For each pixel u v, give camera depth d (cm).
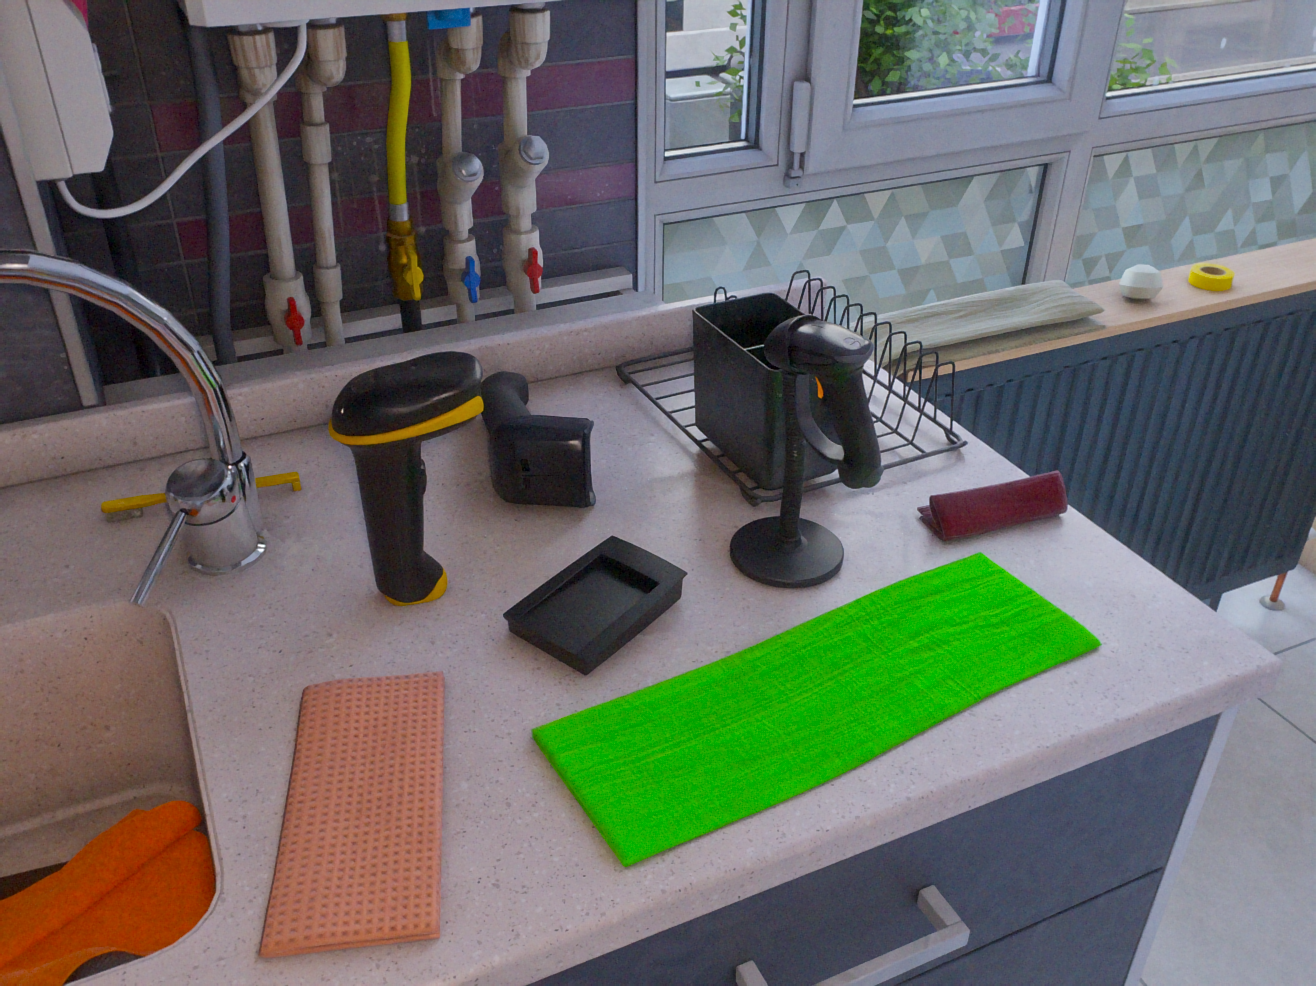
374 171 127.3
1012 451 168.5
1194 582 207.6
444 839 67.0
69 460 98.4
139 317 79.8
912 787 70.6
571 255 142.4
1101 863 88.3
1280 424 193.6
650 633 82.4
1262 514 204.8
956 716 75.7
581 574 85.1
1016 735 74.4
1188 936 167.6
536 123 132.3
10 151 86.9
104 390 117.5
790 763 71.5
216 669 78.9
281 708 75.8
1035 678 78.9
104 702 87.8
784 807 69.2
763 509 95.6
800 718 74.7
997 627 82.5
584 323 113.5
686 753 72.1
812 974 78.4
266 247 126.4
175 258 123.0
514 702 76.4
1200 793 89.5
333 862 64.8
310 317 132.3
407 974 59.8
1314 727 203.0
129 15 110.6
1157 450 183.1
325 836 66.4
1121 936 96.4
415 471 79.3
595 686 77.8
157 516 94.0
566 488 93.0
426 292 136.8
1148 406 177.5
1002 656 80.0
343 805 68.3
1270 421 191.9
